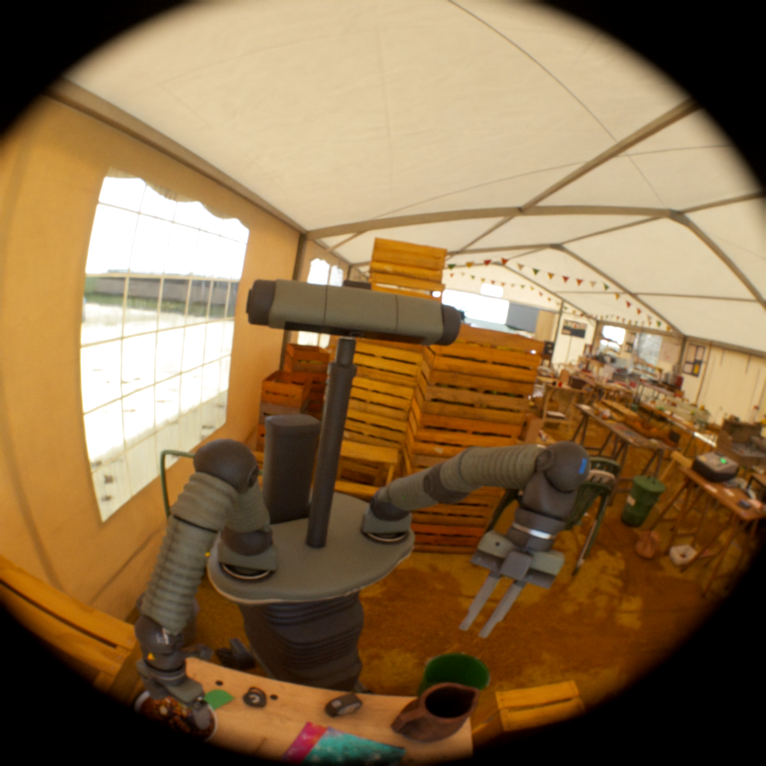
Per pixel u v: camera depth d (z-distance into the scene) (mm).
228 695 509
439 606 1833
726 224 2611
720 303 4401
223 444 521
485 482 569
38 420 880
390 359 2970
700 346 6514
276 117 1162
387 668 1334
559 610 1750
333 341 6355
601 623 1568
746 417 4731
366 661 1373
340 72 896
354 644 941
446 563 2267
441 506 2300
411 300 741
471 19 603
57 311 911
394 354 2713
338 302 695
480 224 4382
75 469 1070
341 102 1115
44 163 649
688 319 6117
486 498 2283
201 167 1409
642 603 1680
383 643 1511
